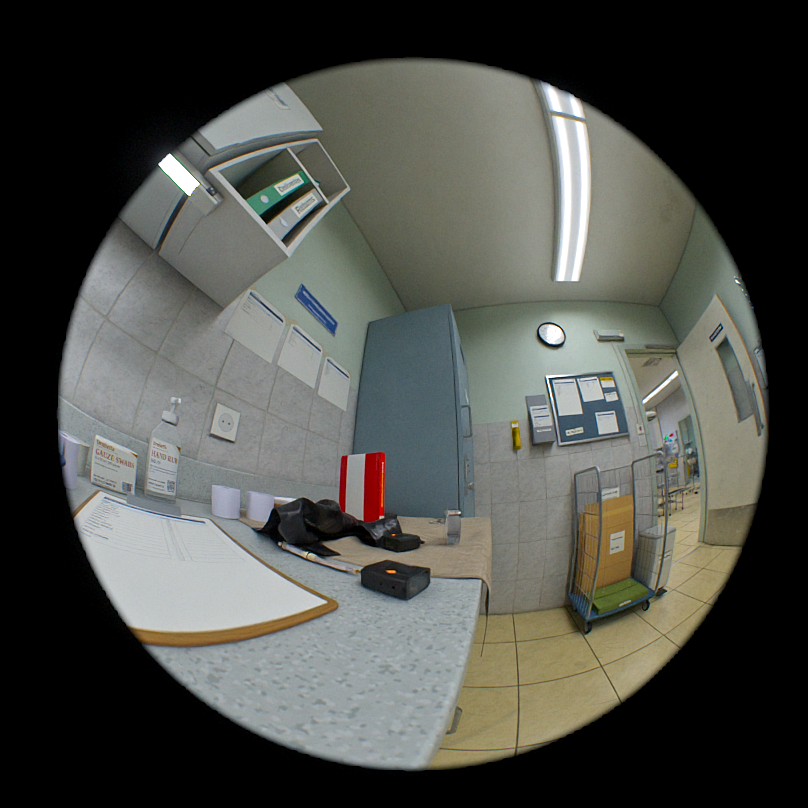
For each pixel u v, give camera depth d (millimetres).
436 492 876
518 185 800
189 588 54
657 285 1034
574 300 1698
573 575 986
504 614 1078
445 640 79
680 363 1065
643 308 1356
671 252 583
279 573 141
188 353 348
